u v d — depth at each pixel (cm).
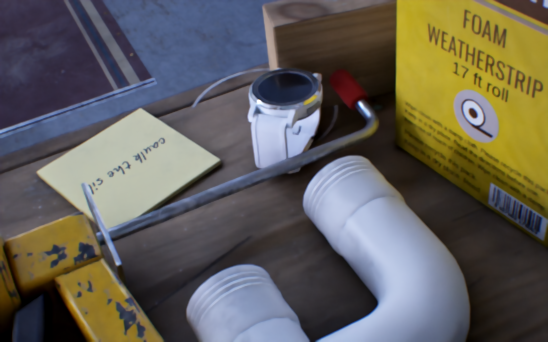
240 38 230.4
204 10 244.7
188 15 243.4
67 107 212.8
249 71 59.8
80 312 39.5
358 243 40.8
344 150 51.8
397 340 35.1
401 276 38.1
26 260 41.7
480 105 42.7
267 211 48.4
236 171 51.4
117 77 221.2
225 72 218.2
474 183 46.5
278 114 47.5
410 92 47.5
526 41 37.7
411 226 40.1
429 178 49.0
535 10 36.3
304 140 51.9
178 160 52.2
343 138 47.8
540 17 36.3
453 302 36.9
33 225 49.6
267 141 48.0
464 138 45.2
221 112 56.3
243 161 52.1
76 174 52.3
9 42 241.8
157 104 57.8
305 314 42.2
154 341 38.1
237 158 52.4
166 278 45.2
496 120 42.2
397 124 50.3
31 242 42.5
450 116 45.3
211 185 50.7
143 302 44.0
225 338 36.4
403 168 50.0
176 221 48.5
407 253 38.8
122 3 253.5
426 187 48.5
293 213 48.0
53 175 52.5
